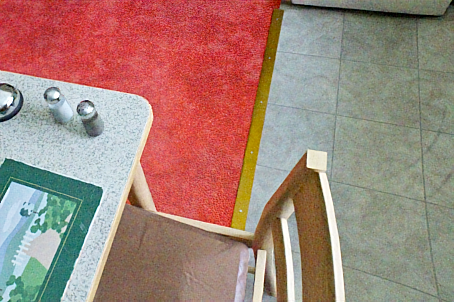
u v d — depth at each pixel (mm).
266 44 1790
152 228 972
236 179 1482
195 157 1560
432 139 1430
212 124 1624
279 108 1606
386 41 1684
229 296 861
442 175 1361
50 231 736
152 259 933
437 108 1488
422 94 1527
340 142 1484
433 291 1203
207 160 1544
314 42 1749
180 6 2022
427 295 1199
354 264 1263
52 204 764
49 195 776
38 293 680
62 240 723
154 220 981
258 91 1665
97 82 1854
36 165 823
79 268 695
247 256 907
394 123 1485
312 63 1693
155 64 1848
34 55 2026
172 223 971
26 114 900
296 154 1490
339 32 1753
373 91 1571
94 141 828
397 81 1575
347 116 1534
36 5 2236
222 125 1613
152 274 915
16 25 2175
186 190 1494
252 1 1949
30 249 725
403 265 1242
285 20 1845
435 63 1588
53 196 773
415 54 1625
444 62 1584
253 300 883
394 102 1530
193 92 1725
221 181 1489
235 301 855
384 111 1518
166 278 905
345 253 1283
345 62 1665
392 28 1713
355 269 1255
